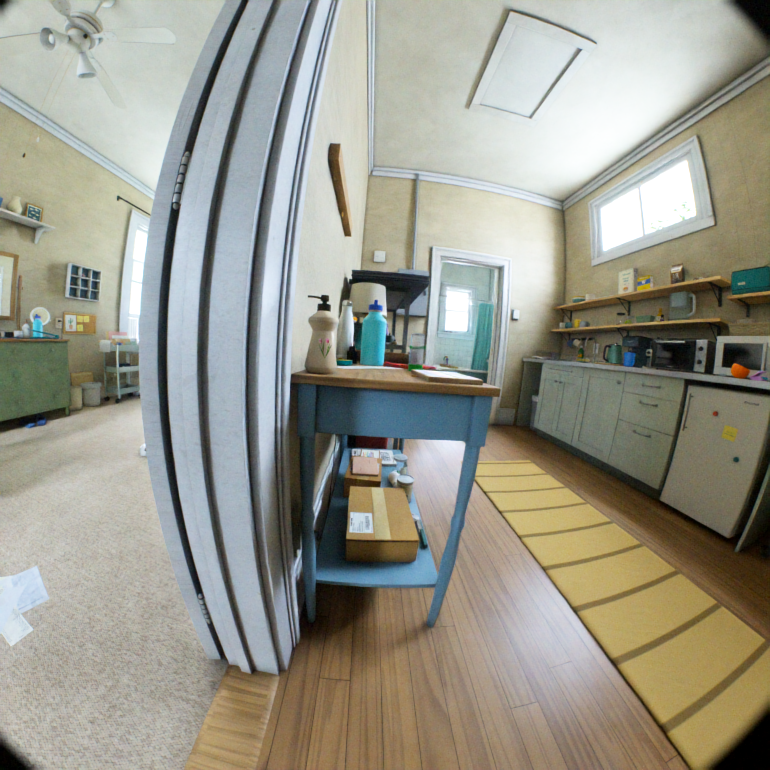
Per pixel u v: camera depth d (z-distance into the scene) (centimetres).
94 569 54.2
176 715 26.2
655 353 133.1
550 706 31.5
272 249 34.7
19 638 22.7
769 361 58.7
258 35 25.2
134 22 64.4
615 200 185.4
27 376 131.0
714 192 89.3
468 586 74.9
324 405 51.7
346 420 52.1
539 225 270.2
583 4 54.6
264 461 38.2
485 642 52.8
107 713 20.2
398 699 38.6
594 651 42.2
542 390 249.6
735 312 90.8
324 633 56.1
